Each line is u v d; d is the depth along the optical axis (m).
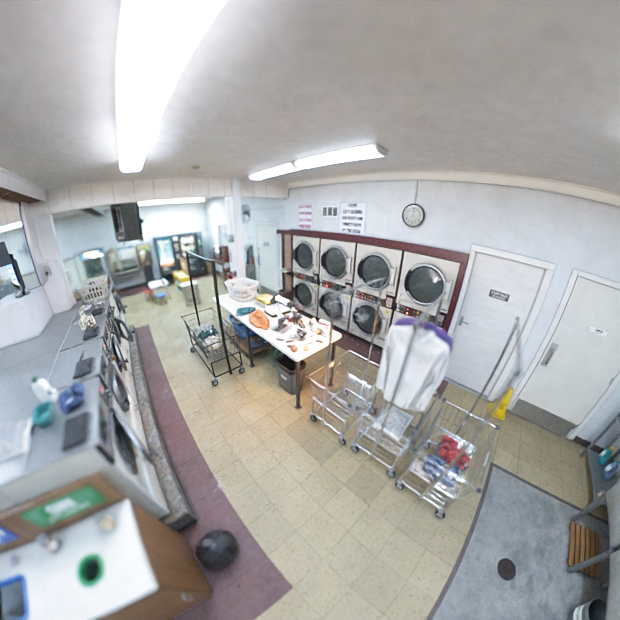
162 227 7.191
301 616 0.791
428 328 1.445
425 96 0.810
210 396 2.722
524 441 1.872
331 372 2.902
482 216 2.078
